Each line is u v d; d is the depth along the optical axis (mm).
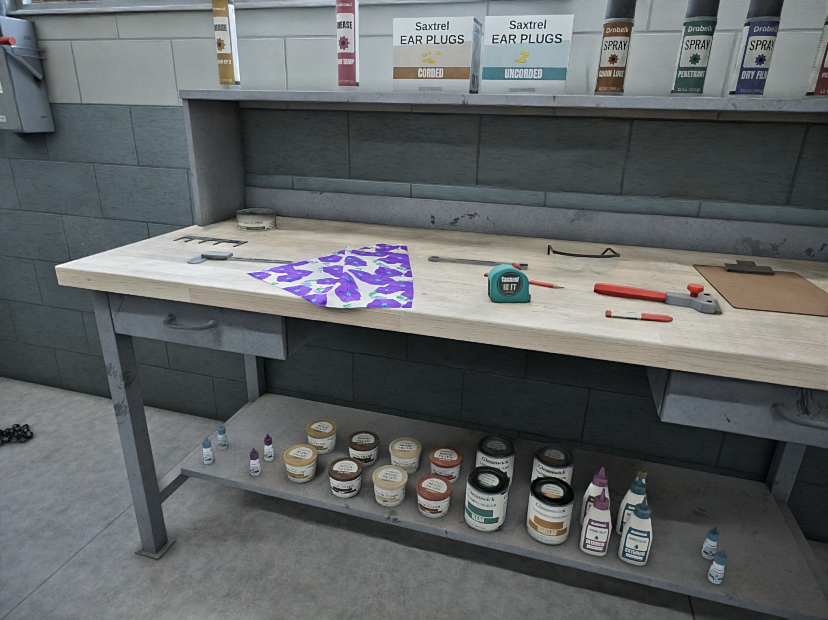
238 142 1716
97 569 1480
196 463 1604
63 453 1963
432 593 1431
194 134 1512
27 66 1790
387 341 1837
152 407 2274
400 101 1298
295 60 1601
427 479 1454
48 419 2170
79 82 1841
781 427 903
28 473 1853
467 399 1823
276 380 2034
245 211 1577
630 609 1399
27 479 1824
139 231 1982
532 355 1701
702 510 1463
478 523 1366
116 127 1859
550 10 1370
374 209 1671
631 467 1634
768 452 1590
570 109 1433
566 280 1169
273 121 1686
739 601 1200
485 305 1007
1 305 2332
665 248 1467
